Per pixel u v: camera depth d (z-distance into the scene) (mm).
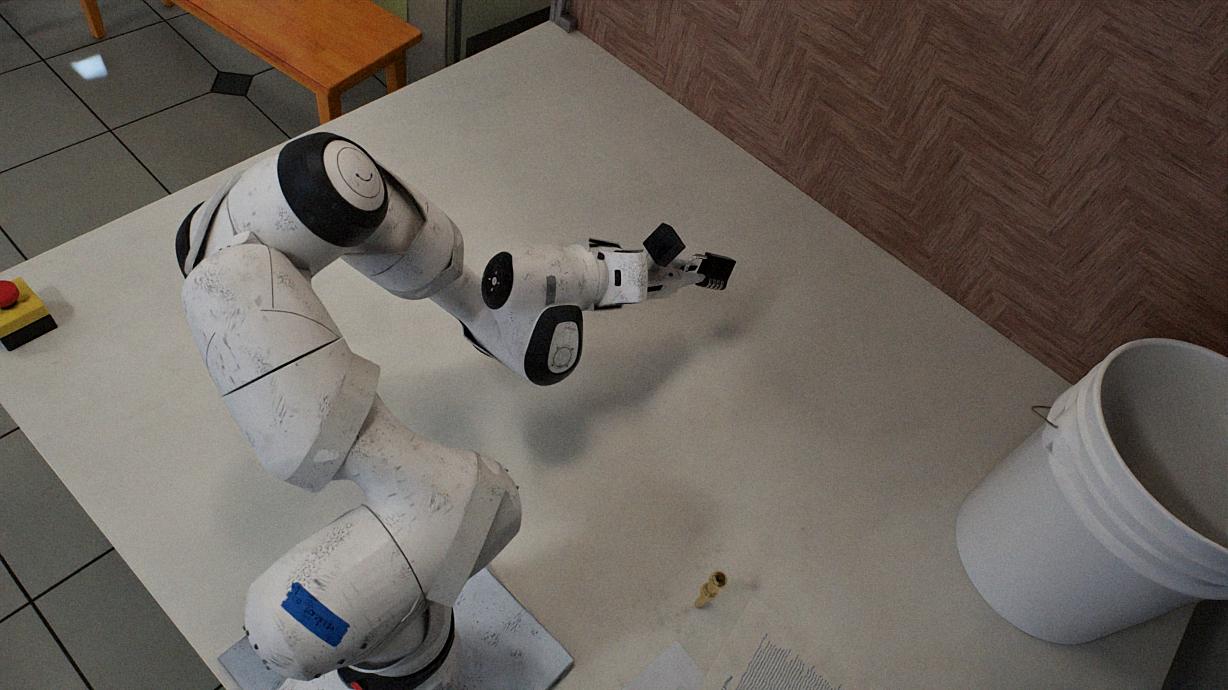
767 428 1312
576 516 1168
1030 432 1400
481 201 1491
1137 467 1211
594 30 1813
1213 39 1071
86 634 1687
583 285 1042
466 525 716
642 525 1177
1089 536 996
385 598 677
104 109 2532
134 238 1313
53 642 1668
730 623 1116
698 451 1265
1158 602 1008
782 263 1532
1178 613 1246
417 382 1250
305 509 1106
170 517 1069
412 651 794
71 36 2692
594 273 1047
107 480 1083
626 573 1132
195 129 2549
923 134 1417
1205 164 1154
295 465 671
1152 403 1139
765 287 1489
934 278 1559
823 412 1349
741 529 1201
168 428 1139
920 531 1251
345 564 672
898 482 1295
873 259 1581
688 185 1612
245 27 2170
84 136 2455
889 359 1440
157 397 1163
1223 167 1141
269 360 659
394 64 2332
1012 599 1152
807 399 1359
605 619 1090
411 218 858
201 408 1165
